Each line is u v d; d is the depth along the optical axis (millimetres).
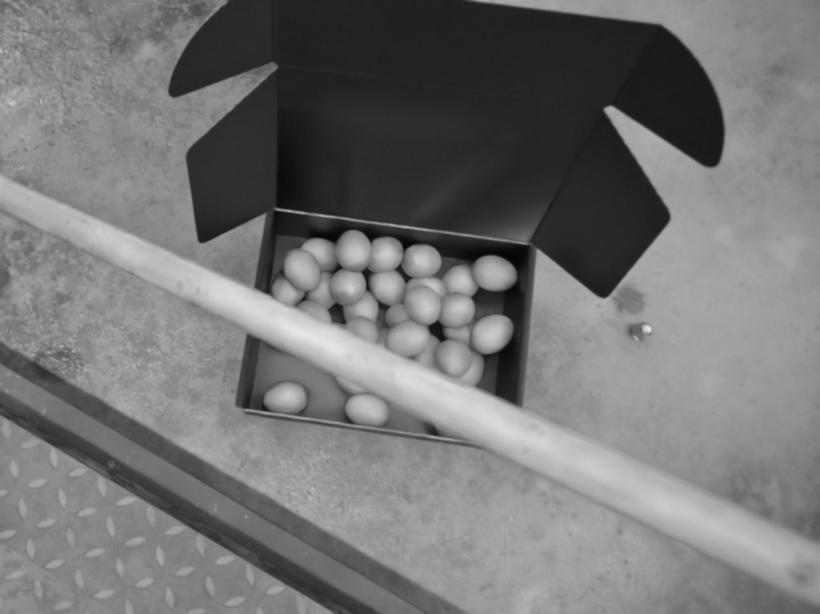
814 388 1049
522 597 999
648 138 1121
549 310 1072
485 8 665
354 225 1002
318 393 1050
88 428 951
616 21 658
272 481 1029
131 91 1140
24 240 1096
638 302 1074
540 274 1082
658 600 997
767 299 1074
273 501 1024
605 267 867
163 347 1065
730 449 1034
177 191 1109
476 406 388
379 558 1009
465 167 861
